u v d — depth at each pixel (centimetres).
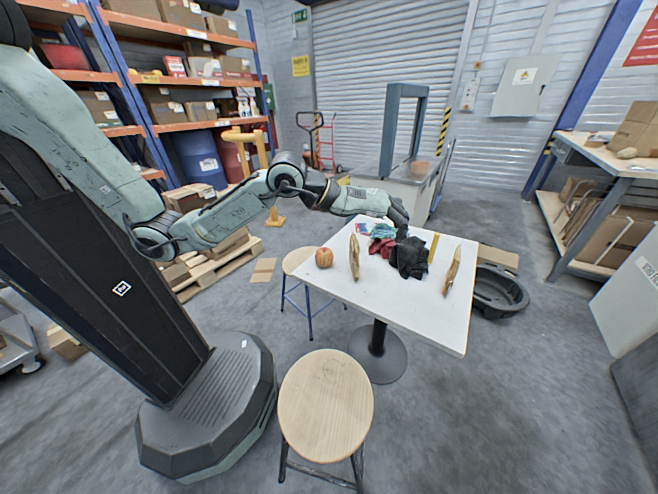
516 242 219.5
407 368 120.4
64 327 58.8
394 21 301.7
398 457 90.6
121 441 98.1
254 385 92.5
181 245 46.6
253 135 216.4
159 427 81.4
